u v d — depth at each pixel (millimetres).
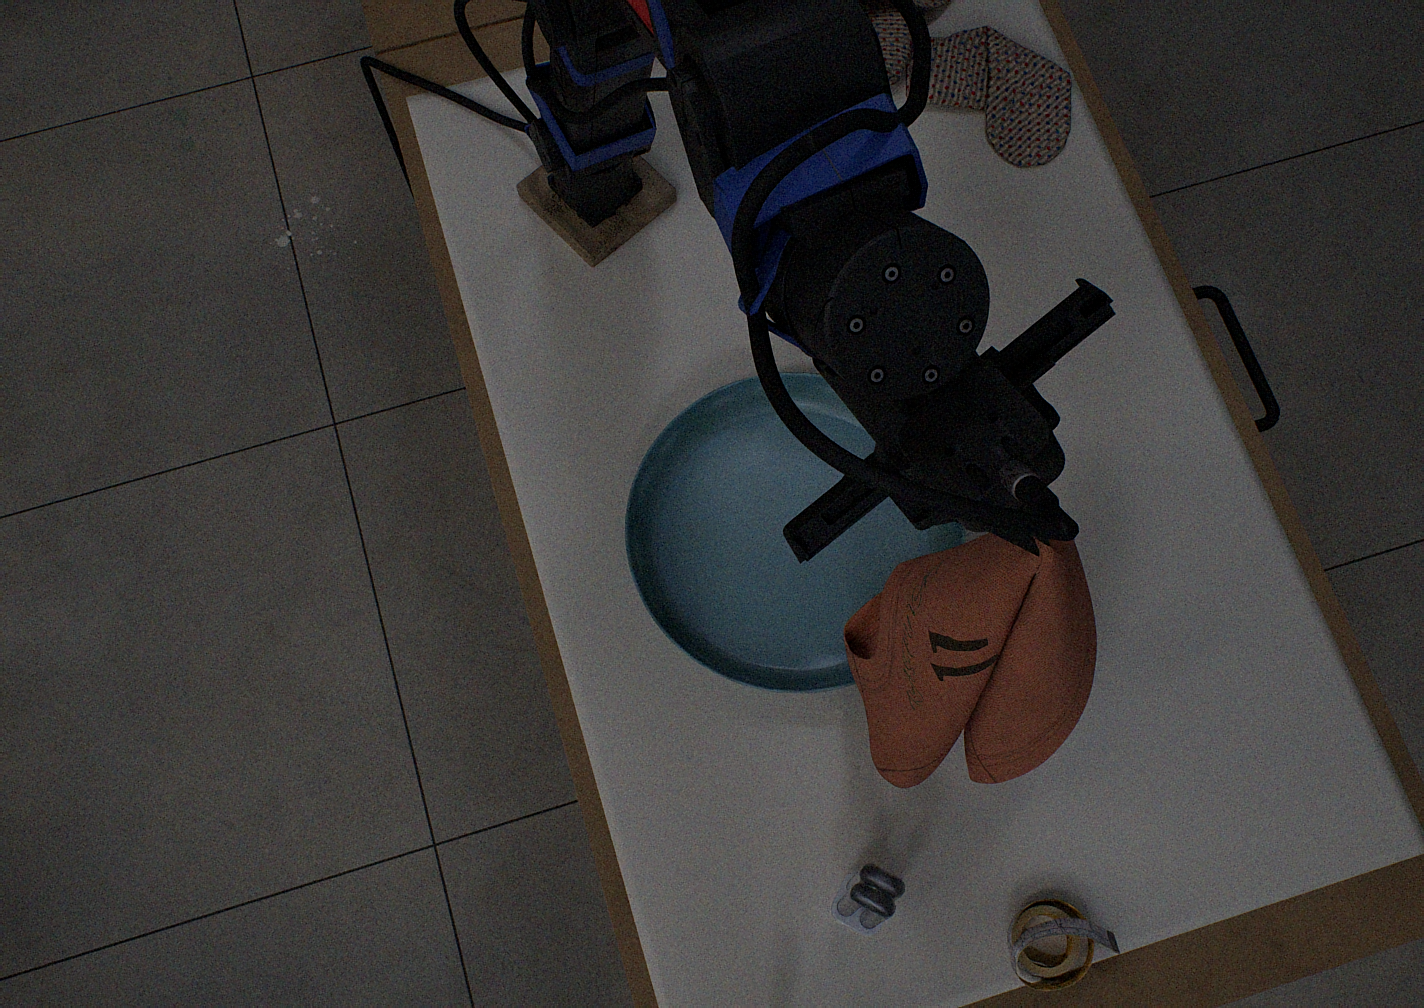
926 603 756
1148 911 925
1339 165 2033
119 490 1878
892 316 474
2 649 1809
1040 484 479
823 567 994
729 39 485
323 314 1961
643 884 931
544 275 1077
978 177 1104
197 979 1678
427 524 1861
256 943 1691
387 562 1844
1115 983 911
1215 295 1093
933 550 997
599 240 1067
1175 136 2050
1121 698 970
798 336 511
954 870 933
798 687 950
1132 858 936
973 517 452
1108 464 1026
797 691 941
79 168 2039
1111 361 1052
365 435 1902
